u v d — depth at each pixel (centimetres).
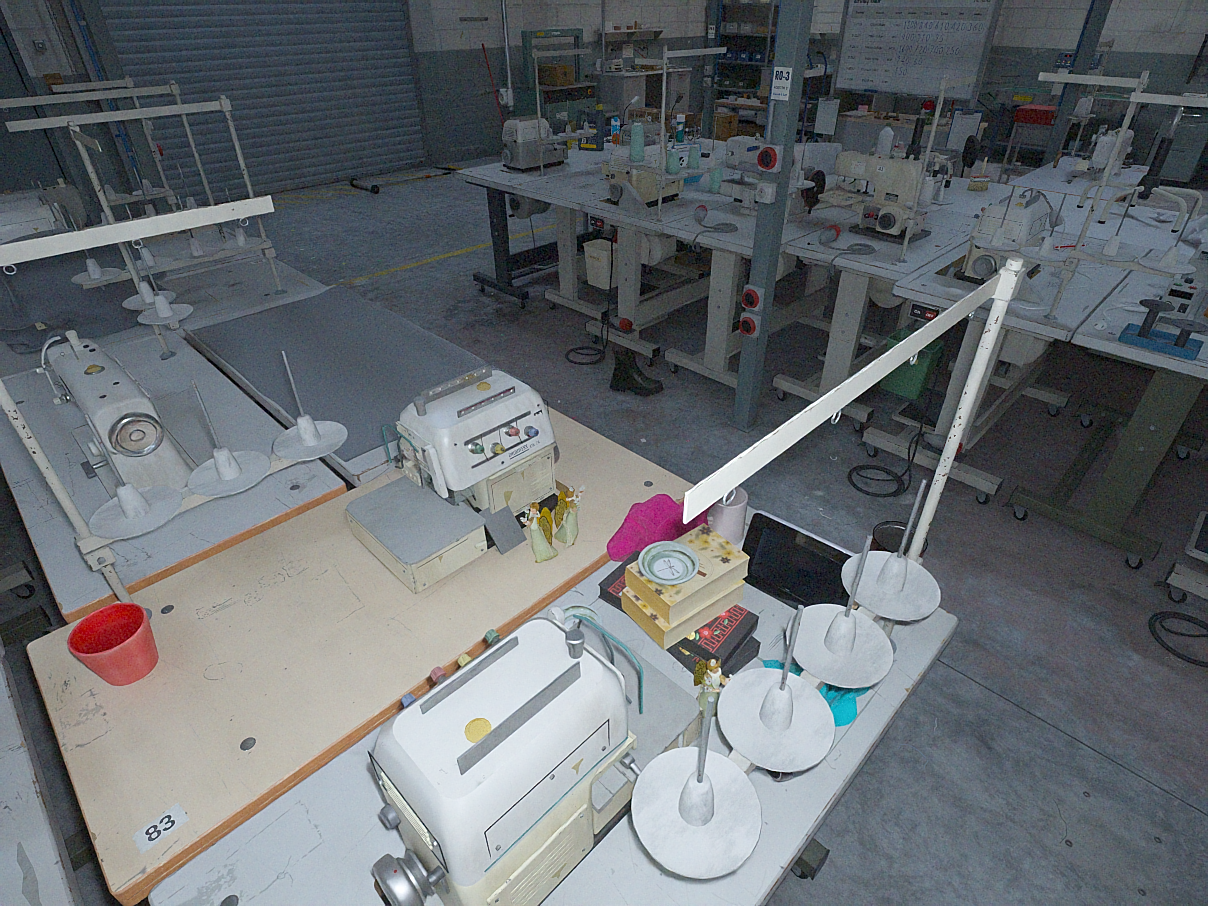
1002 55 818.4
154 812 87.9
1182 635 206.4
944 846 155.8
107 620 105.9
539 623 79.7
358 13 673.3
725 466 43.6
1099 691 190.5
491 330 401.3
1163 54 716.6
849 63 585.7
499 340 389.5
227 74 613.5
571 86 822.0
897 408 323.2
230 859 83.5
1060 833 158.0
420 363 195.7
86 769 92.8
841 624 83.1
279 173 677.9
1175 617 212.1
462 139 816.8
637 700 90.6
